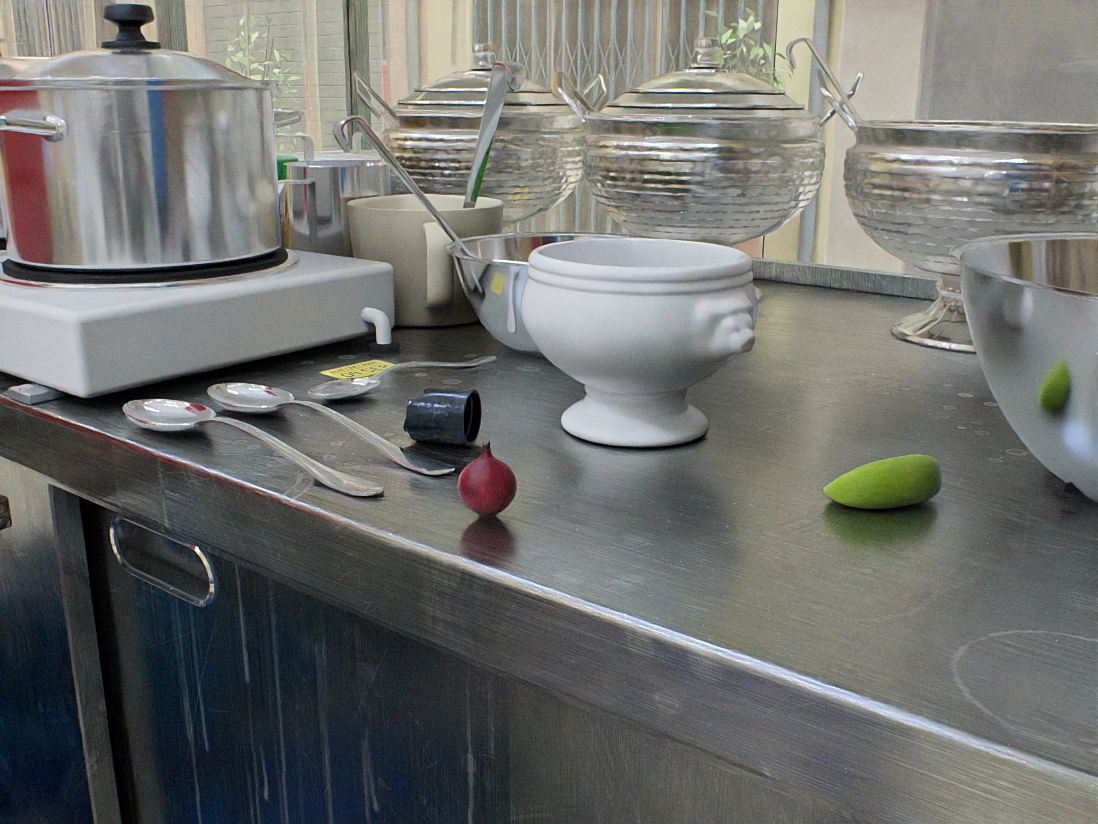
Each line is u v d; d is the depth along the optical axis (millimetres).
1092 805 269
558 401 599
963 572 386
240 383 597
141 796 713
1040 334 402
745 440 534
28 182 620
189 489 496
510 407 587
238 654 598
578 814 423
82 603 674
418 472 485
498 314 675
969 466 498
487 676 475
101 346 570
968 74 5625
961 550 405
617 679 358
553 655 374
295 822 600
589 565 390
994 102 5973
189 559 635
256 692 595
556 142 960
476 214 770
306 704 567
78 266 625
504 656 390
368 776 547
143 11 657
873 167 705
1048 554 402
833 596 367
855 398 610
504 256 772
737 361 693
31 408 580
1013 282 402
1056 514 441
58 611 672
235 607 589
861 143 735
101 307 572
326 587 447
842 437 539
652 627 346
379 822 550
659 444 518
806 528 425
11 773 783
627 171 826
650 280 477
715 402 600
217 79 622
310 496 455
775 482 476
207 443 522
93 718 695
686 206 819
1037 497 459
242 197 658
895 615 353
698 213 821
